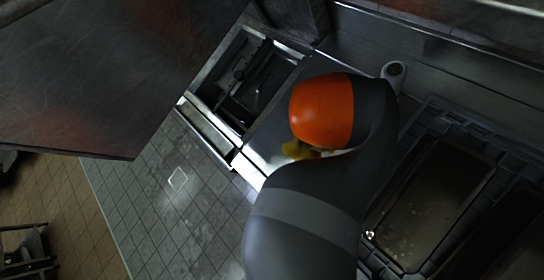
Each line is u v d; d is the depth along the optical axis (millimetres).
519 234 420
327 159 254
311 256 190
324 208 214
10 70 298
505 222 470
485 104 584
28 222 2996
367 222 555
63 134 389
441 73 644
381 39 708
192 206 1963
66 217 2677
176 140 2255
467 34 506
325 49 821
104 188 2525
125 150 497
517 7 138
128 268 2078
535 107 540
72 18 313
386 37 683
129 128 473
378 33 692
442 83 637
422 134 623
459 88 617
